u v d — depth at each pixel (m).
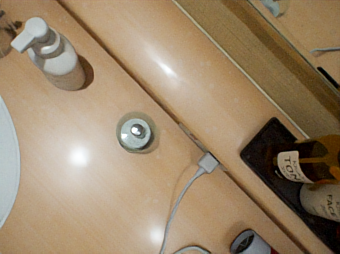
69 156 0.471
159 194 0.486
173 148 0.503
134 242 0.467
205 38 0.431
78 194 0.464
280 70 0.369
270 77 0.396
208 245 0.487
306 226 0.412
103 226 0.463
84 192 0.466
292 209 0.396
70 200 0.461
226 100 0.421
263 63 0.385
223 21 0.382
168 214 0.484
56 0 0.507
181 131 0.510
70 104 0.484
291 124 0.434
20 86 0.475
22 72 0.479
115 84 0.503
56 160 0.466
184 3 0.419
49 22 0.500
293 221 0.410
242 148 0.414
